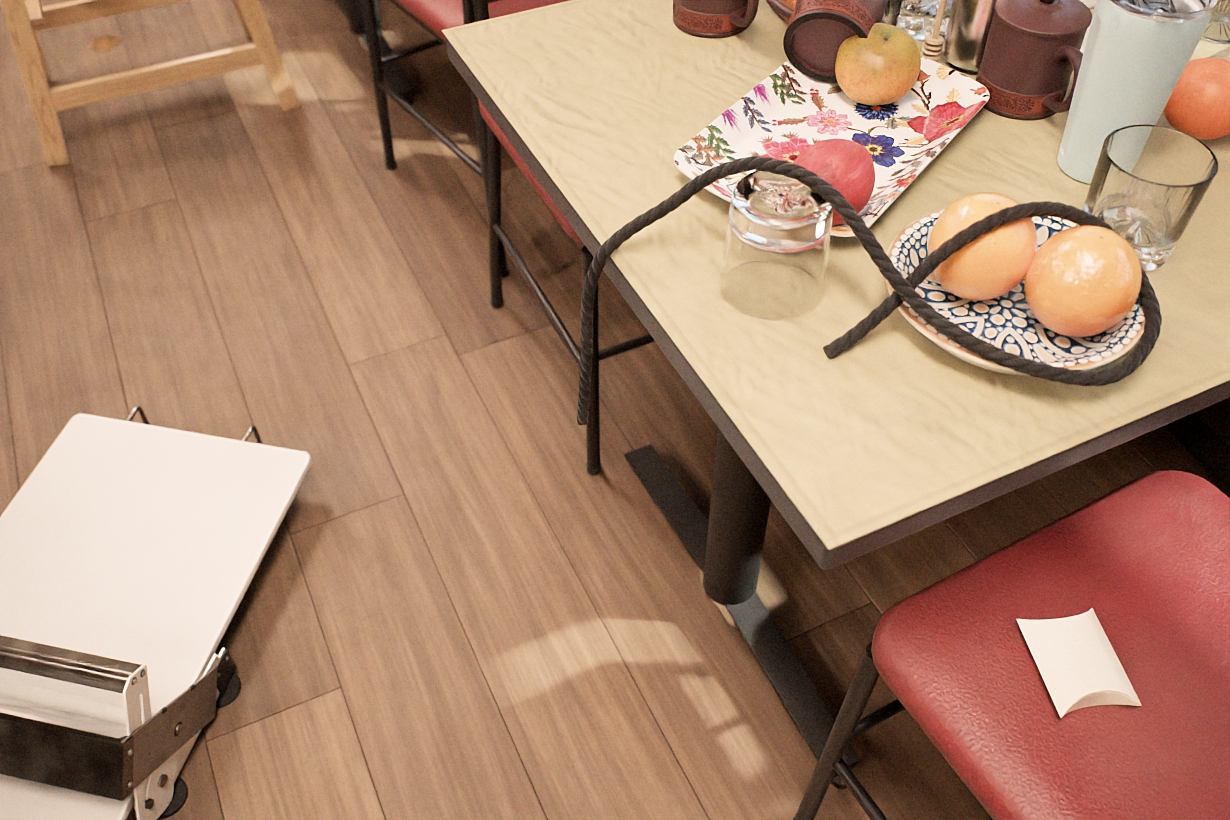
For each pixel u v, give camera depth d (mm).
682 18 1160
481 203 2189
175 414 1799
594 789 1359
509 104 1074
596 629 1516
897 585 1562
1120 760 876
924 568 1582
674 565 1588
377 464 1723
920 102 1063
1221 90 963
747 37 1161
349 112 2421
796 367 821
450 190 2219
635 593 1556
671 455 1732
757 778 1367
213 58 2276
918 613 977
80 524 1555
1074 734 892
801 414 788
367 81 2510
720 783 1363
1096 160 954
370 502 1671
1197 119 979
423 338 1920
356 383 1846
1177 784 862
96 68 2558
